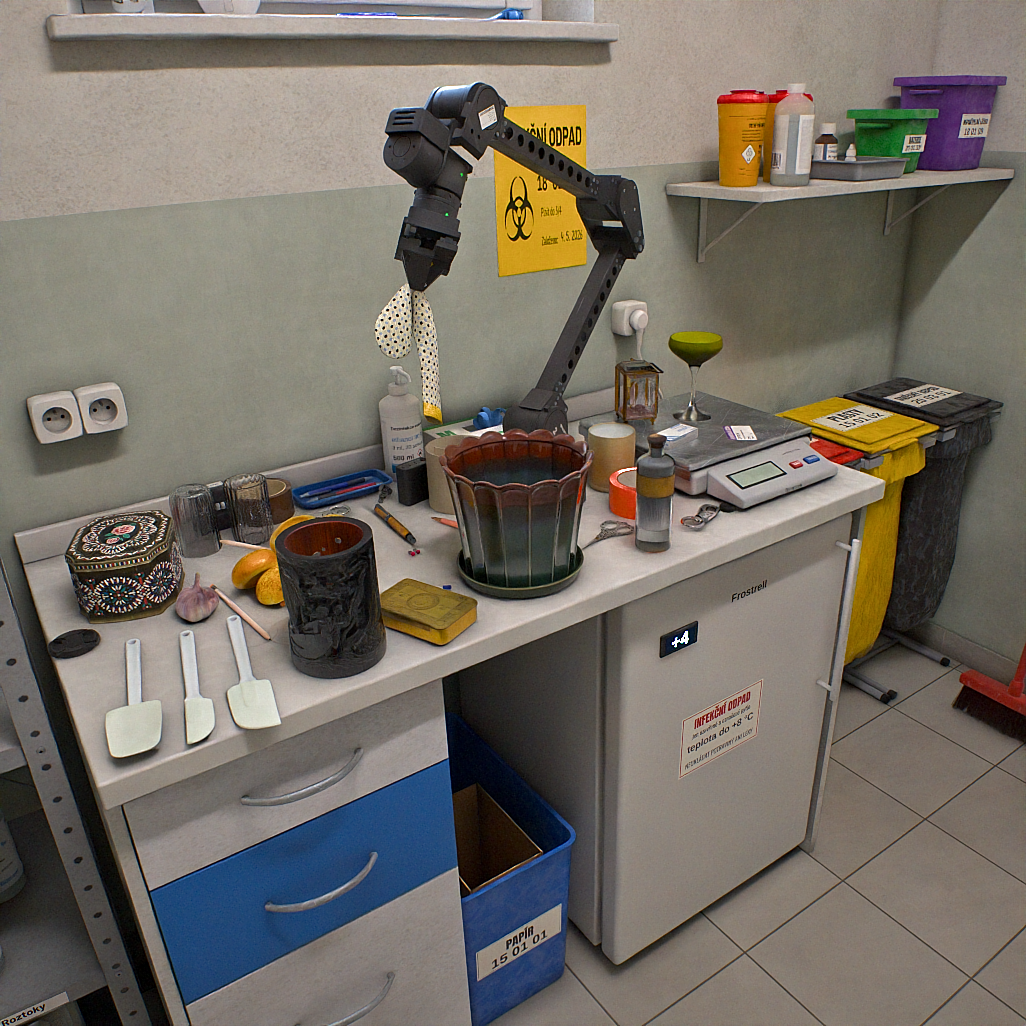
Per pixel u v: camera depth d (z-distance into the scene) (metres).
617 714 1.393
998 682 2.280
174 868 0.993
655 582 1.263
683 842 1.608
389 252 1.518
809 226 2.100
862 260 2.257
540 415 1.344
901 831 1.963
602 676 1.418
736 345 2.092
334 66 1.361
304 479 1.553
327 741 1.057
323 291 1.475
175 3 1.344
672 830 1.573
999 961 1.645
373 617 1.044
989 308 2.215
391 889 1.204
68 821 1.062
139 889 0.980
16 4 1.105
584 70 1.614
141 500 1.417
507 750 1.773
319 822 1.092
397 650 1.090
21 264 1.210
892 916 1.754
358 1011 1.201
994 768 2.135
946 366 2.356
